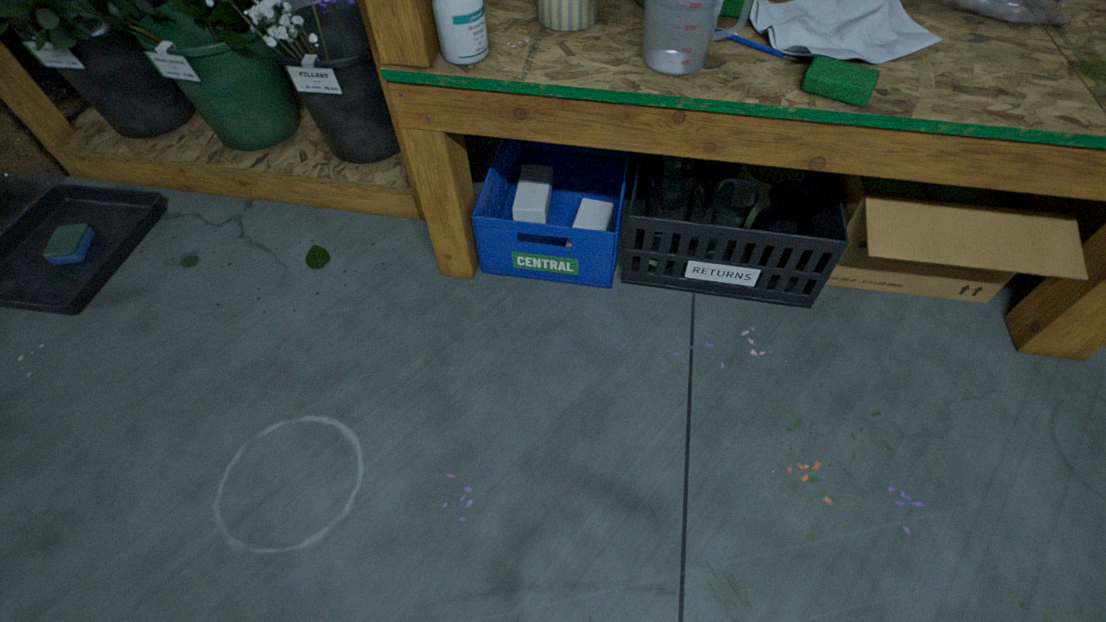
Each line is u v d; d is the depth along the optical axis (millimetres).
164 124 1338
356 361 1071
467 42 788
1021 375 1045
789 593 821
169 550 862
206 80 1144
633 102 784
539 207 1230
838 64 760
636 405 1011
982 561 847
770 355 1075
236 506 903
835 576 835
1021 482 921
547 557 853
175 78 1163
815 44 839
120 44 1174
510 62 820
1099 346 1022
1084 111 737
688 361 1068
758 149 818
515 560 851
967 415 996
